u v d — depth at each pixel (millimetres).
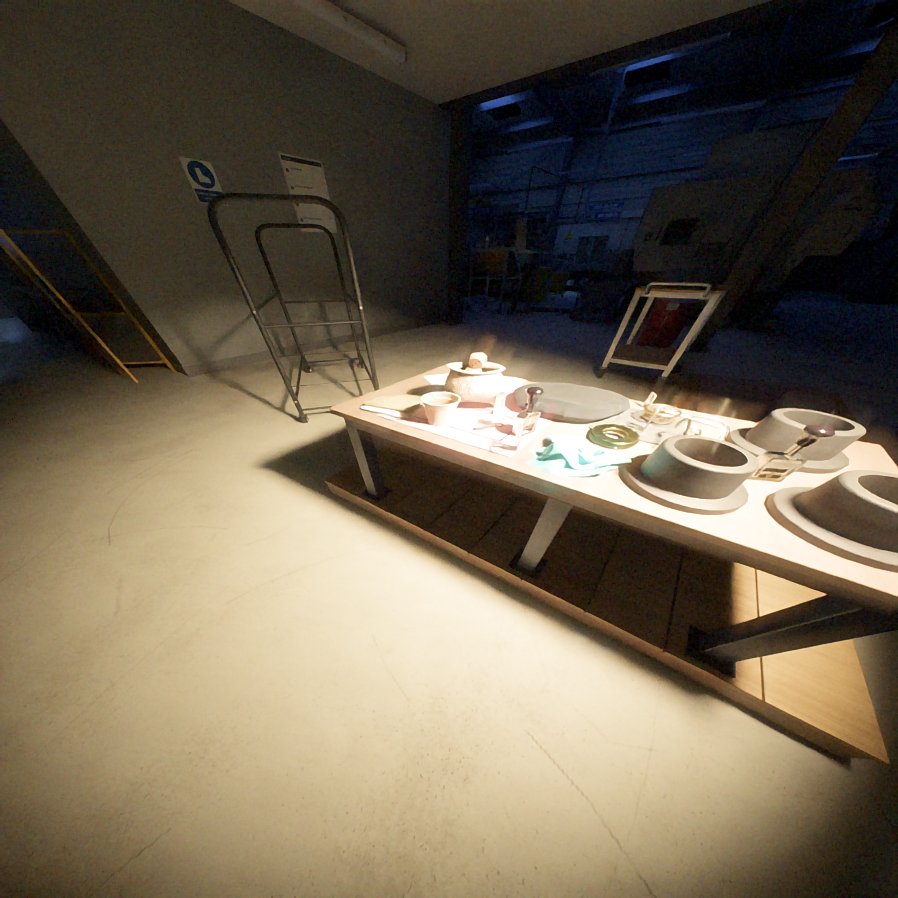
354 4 1925
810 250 3522
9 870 510
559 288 7415
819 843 525
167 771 607
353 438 941
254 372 2803
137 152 1914
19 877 504
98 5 1595
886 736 640
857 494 404
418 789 583
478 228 7357
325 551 1064
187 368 2658
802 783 585
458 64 2528
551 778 594
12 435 1812
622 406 755
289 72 2242
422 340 3854
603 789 581
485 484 1228
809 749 625
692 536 477
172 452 1631
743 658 625
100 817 557
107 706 697
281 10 1965
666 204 4280
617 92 6728
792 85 7000
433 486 1220
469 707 689
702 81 7320
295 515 1216
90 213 1894
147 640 819
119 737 651
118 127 1819
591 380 2527
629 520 549
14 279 4298
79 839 536
